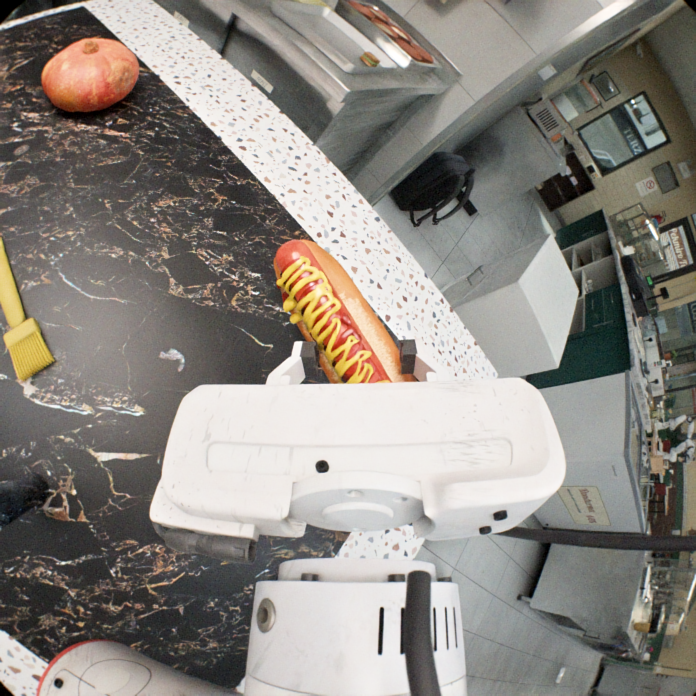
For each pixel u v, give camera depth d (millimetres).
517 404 144
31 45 241
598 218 3106
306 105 634
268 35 476
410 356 191
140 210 375
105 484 286
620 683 2356
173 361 370
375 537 474
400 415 145
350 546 446
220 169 464
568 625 1716
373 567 85
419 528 132
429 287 693
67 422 276
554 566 1729
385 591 73
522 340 1014
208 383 391
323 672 56
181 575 304
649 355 1975
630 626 1039
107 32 350
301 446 137
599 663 2957
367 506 116
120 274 348
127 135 373
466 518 112
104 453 295
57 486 249
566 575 1603
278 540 387
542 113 1562
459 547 1533
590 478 1367
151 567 286
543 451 118
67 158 310
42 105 277
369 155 1234
